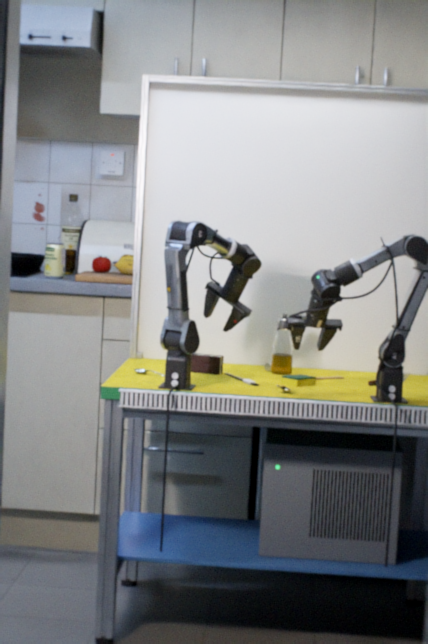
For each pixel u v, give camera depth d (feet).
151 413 11.782
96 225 15.607
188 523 13.369
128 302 14.446
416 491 13.527
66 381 14.569
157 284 13.680
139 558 12.076
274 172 13.502
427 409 11.498
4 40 7.365
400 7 14.813
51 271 14.555
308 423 11.707
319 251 13.550
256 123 13.466
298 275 13.585
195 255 13.628
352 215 13.496
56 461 14.660
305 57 14.927
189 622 12.782
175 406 11.630
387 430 11.671
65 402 14.591
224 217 13.575
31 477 14.694
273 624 12.854
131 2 14.985
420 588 13.619
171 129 13.523
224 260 13.616
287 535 12.284
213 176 13.542
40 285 14.354
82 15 14.593
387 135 13.400
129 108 15.098
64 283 14.336
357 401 11.655
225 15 14.937
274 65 14.956
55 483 14.684
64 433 14.625
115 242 15.377
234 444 14.523
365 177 13.452
